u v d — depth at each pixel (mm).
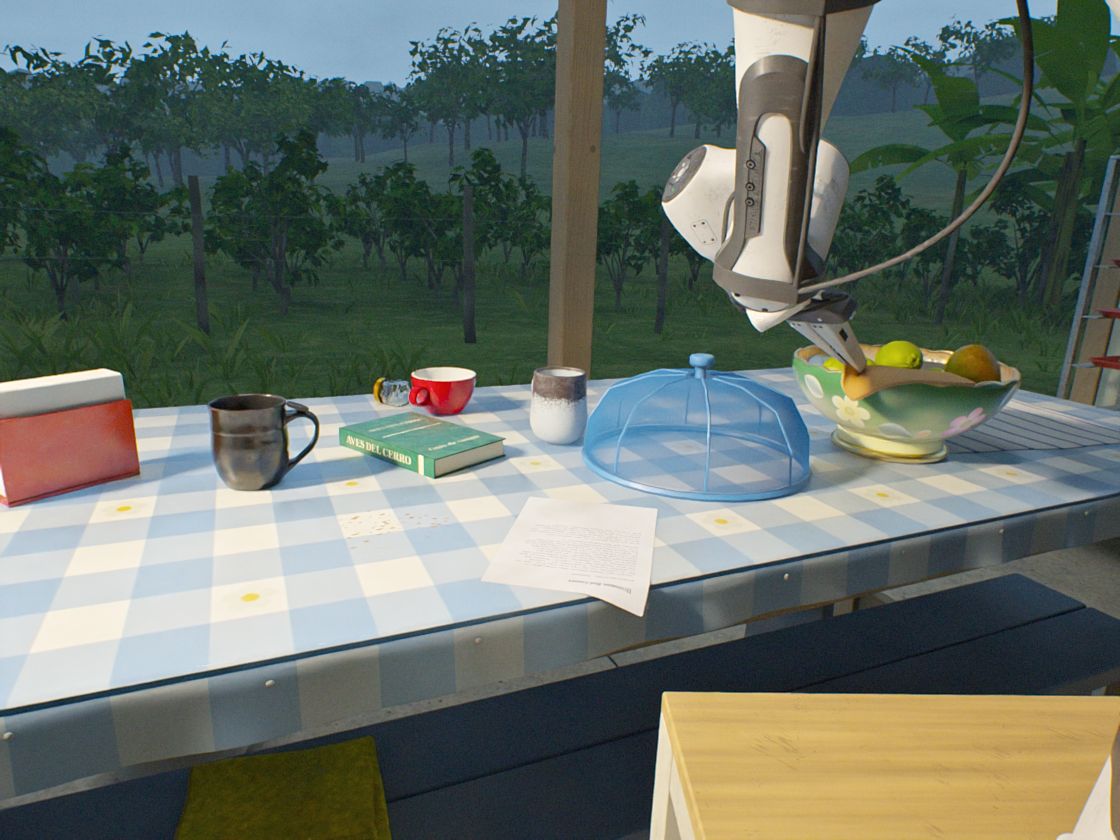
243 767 799
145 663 505
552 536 730
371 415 1162
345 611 580
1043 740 464
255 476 814
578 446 1031
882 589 883
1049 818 401
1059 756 450
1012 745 459
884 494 877
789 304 672
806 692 993
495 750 867
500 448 971
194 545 687
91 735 481
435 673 574
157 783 799
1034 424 1226
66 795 778
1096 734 471
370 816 743
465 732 896
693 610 667
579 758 858
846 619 1184
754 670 1040
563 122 1708
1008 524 834
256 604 586
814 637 1129
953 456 1036
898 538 764
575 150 1706
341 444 1000
